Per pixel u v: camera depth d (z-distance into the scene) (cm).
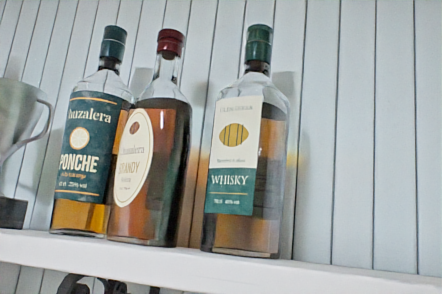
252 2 58.5
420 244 43.1
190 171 54.7
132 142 44.6
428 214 43.6
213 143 43.0
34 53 71.3
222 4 60.3
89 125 48.3
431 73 47.4
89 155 47.6
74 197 46.5
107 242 39.7
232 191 39.9
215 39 59.0
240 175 39.9
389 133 47.2
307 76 52.6
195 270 31.1
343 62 51.4
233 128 41.8
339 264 45.3
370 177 46.6
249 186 39.3
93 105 48.8
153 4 64.9
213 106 56.2
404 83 48.1
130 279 32.7
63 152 48.7
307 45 53.8
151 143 42.9
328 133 49.6
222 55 57.9
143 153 43.0
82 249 35.0
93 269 34.1
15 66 72.1
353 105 49.5
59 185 47.6
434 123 45.8
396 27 50.3
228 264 30.3
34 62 70.7
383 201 45.5
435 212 43.4
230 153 41.2
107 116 49.1
